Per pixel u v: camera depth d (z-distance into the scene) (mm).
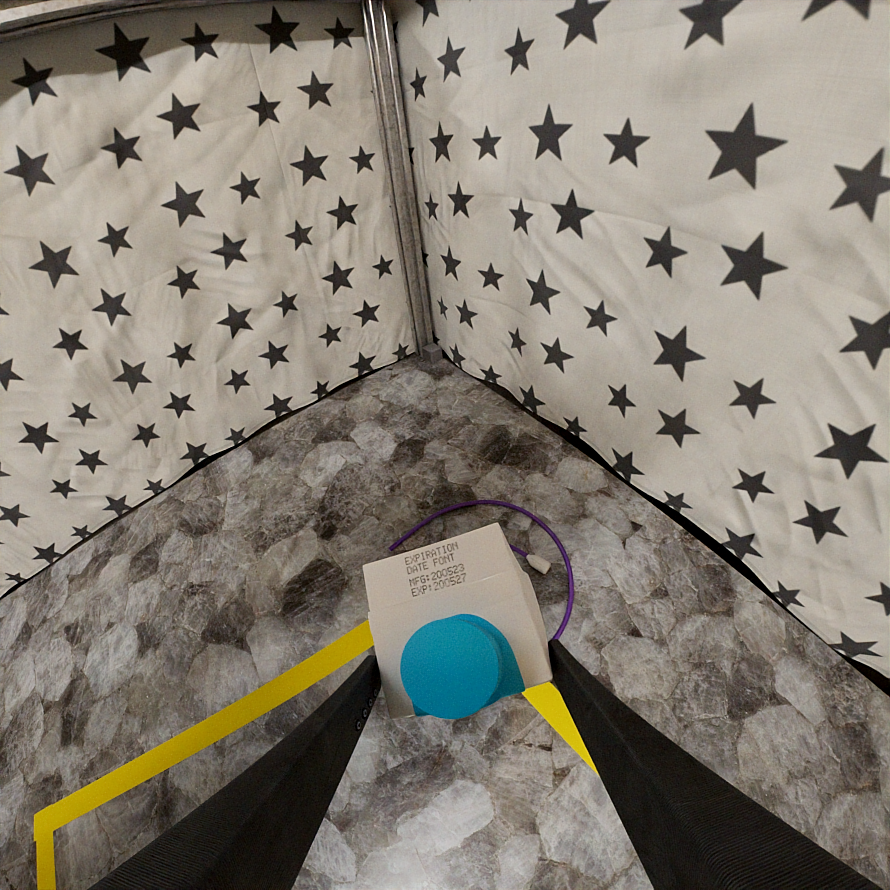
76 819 149
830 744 155
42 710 215
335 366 582
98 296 282
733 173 150
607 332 333
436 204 422
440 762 218
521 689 85
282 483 456
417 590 112
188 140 250
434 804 194
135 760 200
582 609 302
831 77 79
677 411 294
